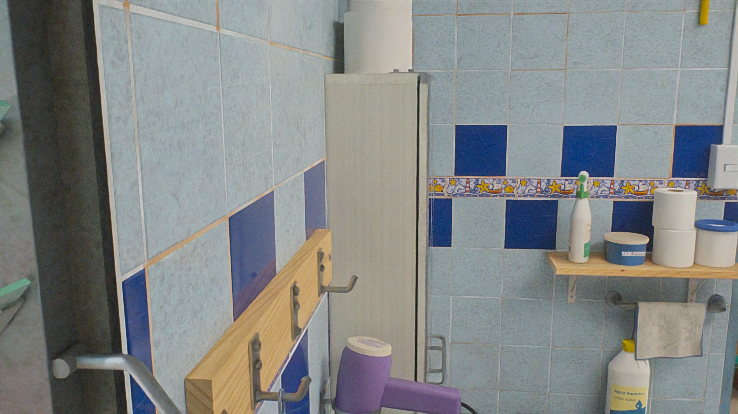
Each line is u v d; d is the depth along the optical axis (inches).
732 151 67.82
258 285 24.98
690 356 71.75
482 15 70.15
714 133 69.70
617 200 72.29
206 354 19.39
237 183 22.18
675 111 69.76
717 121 69.43
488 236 74.74
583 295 74.81
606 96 70.26
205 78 19.04
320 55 36.95
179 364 17.48
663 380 75.65
